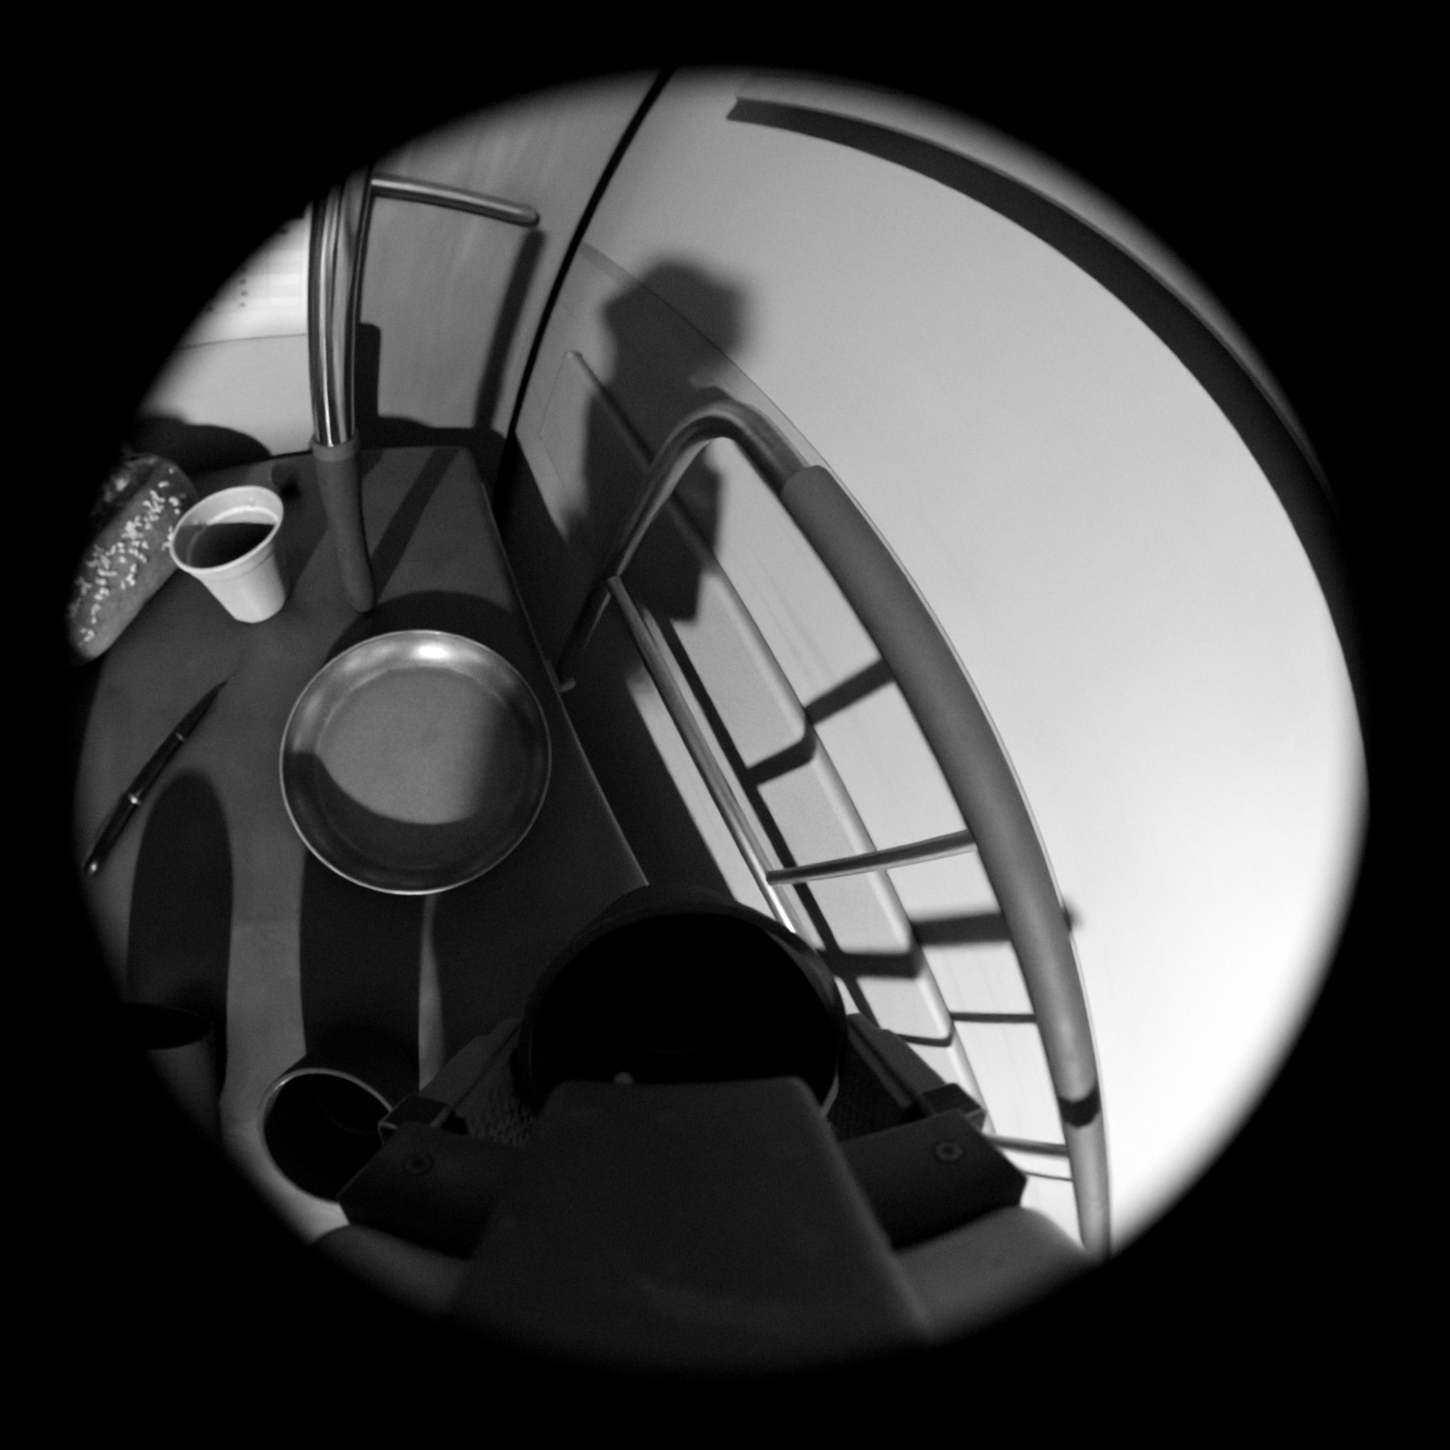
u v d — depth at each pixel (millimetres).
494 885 253
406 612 284
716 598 351
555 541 610
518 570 781
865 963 342
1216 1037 111
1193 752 135
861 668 294
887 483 232
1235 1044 97
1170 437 99
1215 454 83
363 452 297
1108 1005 186
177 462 147
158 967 82
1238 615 100
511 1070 66
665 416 352
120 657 107
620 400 392
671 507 361
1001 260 112
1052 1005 137
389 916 202
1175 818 147
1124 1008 175
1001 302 127
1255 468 69
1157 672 145
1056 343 120
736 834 303
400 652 259
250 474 207
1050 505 164
